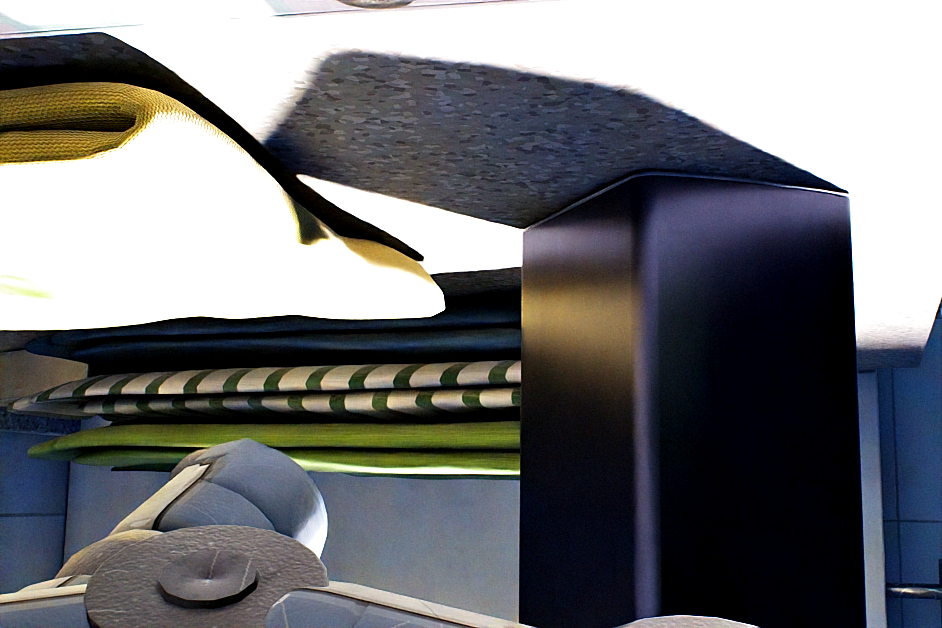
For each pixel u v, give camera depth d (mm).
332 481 815
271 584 76
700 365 275
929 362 1128
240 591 74
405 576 786
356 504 806
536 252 334
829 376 287
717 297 279
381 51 209
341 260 311
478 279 430
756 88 226
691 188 282
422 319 463
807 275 289
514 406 451
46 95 212
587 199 306
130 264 331
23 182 224
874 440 704
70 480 886
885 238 353
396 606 74
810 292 289
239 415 526
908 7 187
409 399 460
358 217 336
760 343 281
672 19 194
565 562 302
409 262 369
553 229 324
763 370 280
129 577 76
